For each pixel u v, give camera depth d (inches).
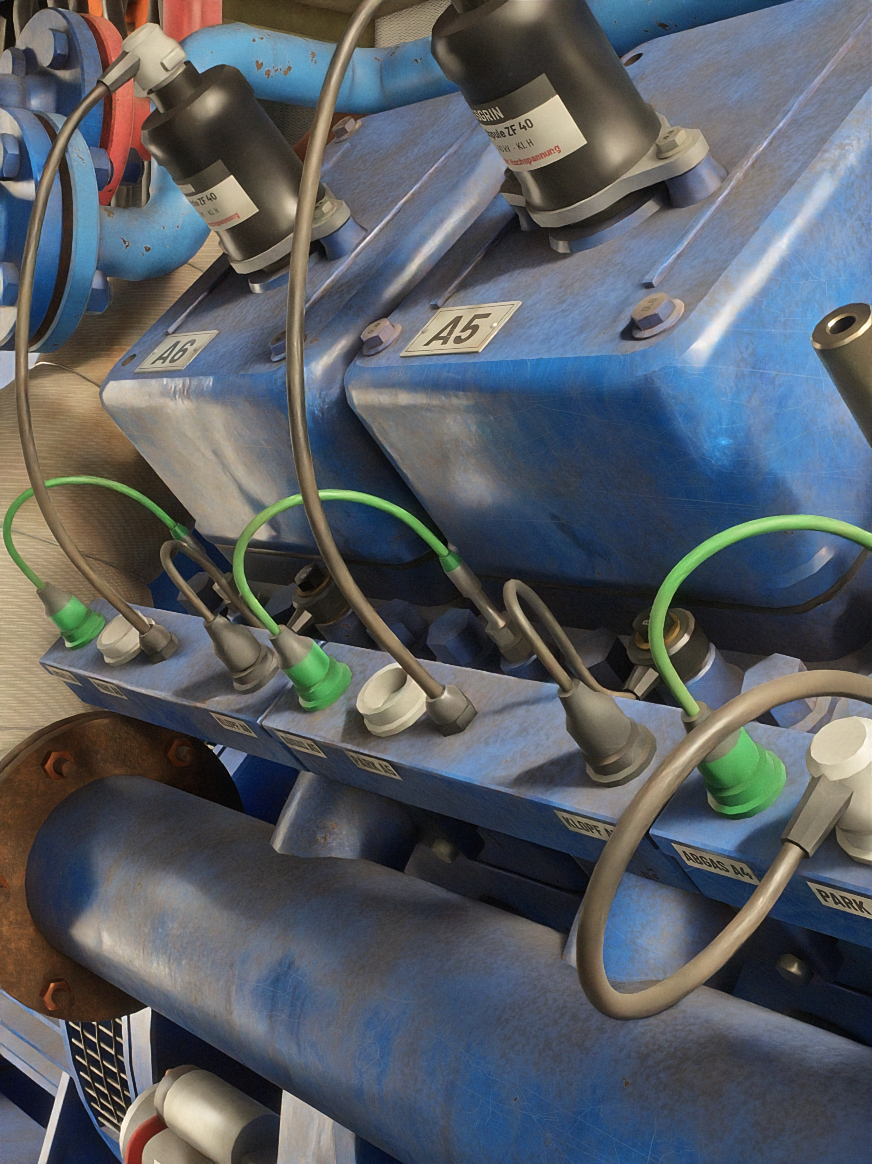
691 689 23.06
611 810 20.19
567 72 22.56
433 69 39.96
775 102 23.93
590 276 23.27
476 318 24.42
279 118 188.02
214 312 32.20
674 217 23.07
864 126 22.05
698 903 25.20
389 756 23.87
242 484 31.54
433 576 29.61
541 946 26.65
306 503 21.65
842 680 14.31
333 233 30.00
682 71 26.99
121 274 38.86
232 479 31.67
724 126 24.37
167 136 29.41
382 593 31.20
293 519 31.24
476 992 26.00
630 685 22.82
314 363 27.65
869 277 22.11
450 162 30.50
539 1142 23.67
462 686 24.09
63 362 42.86
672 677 18.05
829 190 21.62
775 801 18.68
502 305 24.21
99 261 38.09
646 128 23.41
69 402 41.80
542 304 23.52
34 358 73.38
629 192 23.35
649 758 20.40
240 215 30.26
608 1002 14.20
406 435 25.64
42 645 40.68
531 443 23.37
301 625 30.00
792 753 19.08
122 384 32.43
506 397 22.92
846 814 16.80
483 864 34.64
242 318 30.93
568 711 20.15
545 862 31.80
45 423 41.43
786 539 21.70
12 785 38.14
